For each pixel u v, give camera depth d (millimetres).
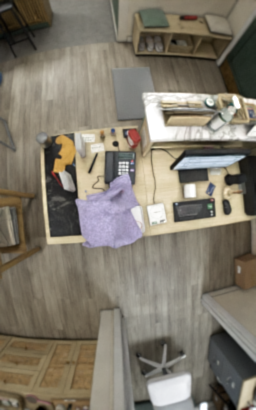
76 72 1879
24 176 1828
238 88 1663
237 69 1584
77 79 1875
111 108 1860
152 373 1618
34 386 1036
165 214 1060
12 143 1815
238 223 1819
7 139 1843
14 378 1096
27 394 959
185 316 1776
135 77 1869
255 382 1023
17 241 1500
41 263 1794
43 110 1858
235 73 1644
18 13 1578
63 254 1799
